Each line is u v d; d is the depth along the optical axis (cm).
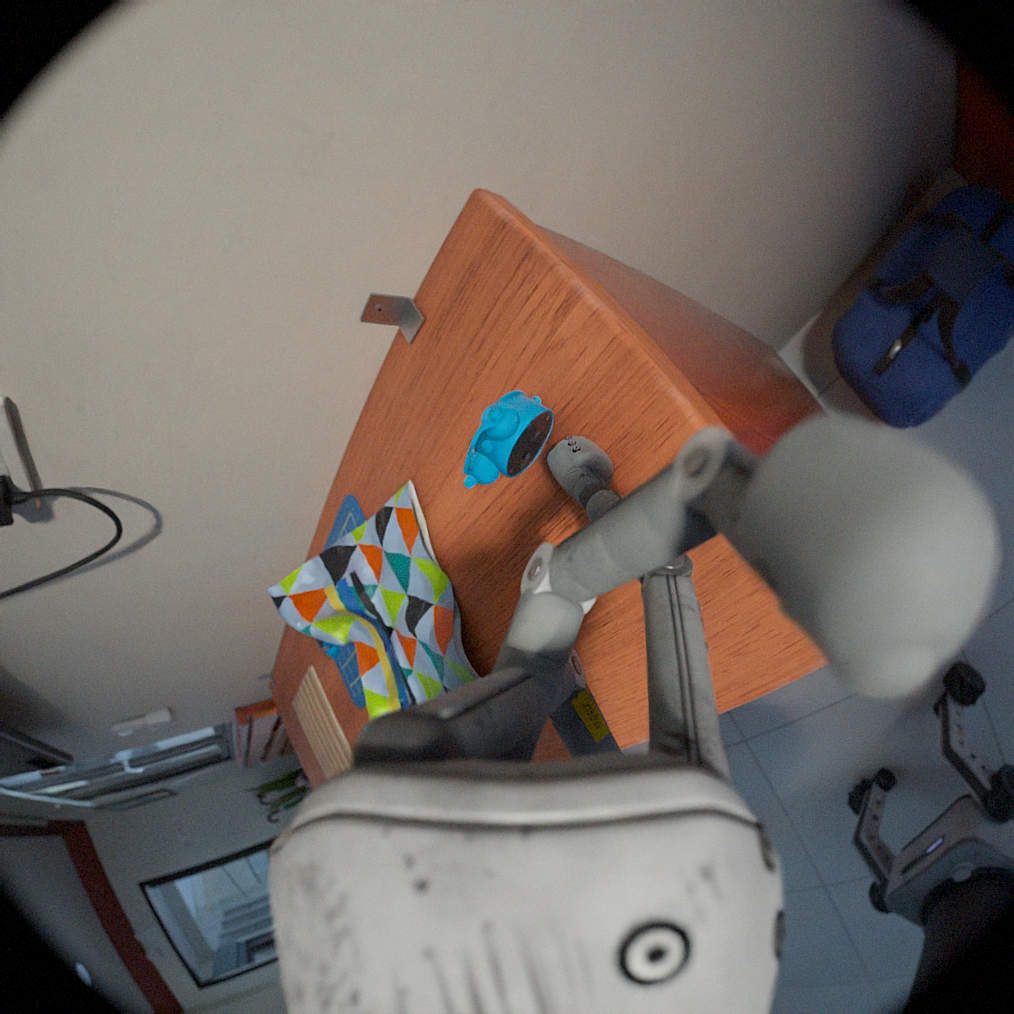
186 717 92.5
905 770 69.0
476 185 26.4
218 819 257.5
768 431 30.4
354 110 18.0
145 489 32.2
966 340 43.4
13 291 13.1
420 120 20.4
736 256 47.9
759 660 17.8
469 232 26.9
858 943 68.5
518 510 27.3
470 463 22.0
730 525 5.6
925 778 64.9
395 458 36.7
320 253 25.3
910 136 35.4
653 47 20.1
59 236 13.2
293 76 14.5
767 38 20.2
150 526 36.0
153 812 229.2
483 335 27.4
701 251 44.2
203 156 15.6
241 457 36.8
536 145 25.3
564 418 23.9
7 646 32.2
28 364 16.9
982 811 35.7
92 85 8.4
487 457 22.7
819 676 86.3
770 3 16.9
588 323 21.9
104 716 64.8
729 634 18.8
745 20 18.5
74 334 18.2
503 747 7.1
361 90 17.1
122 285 18.3
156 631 51.8
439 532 33.6
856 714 79.4
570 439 20.2
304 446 40.6
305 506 48.9
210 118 14.0
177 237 18.5
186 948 266.0
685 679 9.3
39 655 37.9
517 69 19.5
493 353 27.0
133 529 34.7
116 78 9.0
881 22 17.5
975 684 53.3
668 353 26.8
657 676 9.8
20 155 8.2
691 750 7.6
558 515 25.2
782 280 58.6
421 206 26.0
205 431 31.8
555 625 9.8
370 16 13.3
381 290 30.6
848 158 37.2
